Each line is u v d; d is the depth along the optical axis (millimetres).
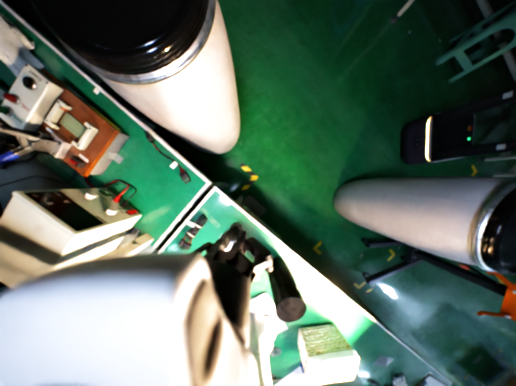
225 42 378
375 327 657
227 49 399
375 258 1531
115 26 253
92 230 304
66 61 374
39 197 271
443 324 1851
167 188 463
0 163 283
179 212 481
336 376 513
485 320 1927
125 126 419
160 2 252
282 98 1162
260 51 1084
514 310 767
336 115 1219
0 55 318
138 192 458
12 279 278
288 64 1116
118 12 249
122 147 429
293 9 1043
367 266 1542
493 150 784
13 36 322
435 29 1142
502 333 2035
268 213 1336
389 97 1223
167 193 466
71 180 427
